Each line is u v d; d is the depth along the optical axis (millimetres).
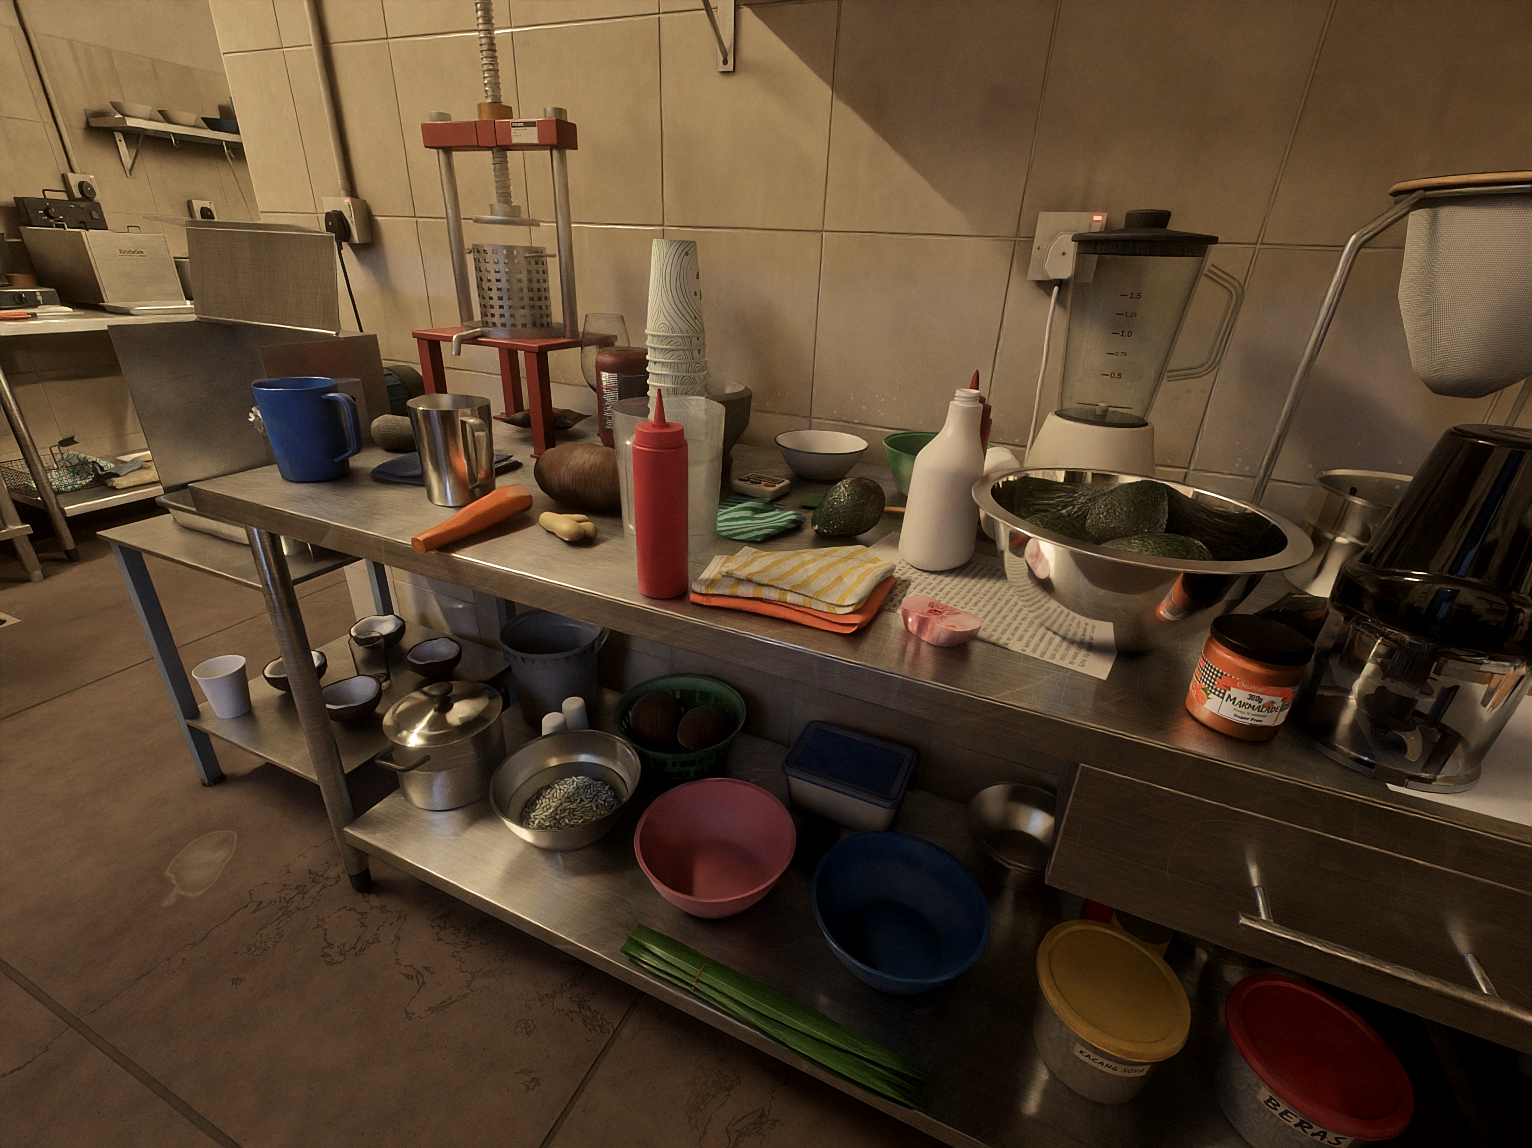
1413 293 681
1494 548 428
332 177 1478
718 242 1184
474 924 1245
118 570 2456
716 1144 955
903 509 948
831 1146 958
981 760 1346
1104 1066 829
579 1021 1097
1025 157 961
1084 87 907
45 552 2563
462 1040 1064
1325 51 806
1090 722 541
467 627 1852
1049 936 926
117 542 1259
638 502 663
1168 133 890
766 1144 957
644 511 662
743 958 1024
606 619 715
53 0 2644
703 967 980
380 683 1484
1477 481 431
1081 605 586
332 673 1622
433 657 1654
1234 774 508
